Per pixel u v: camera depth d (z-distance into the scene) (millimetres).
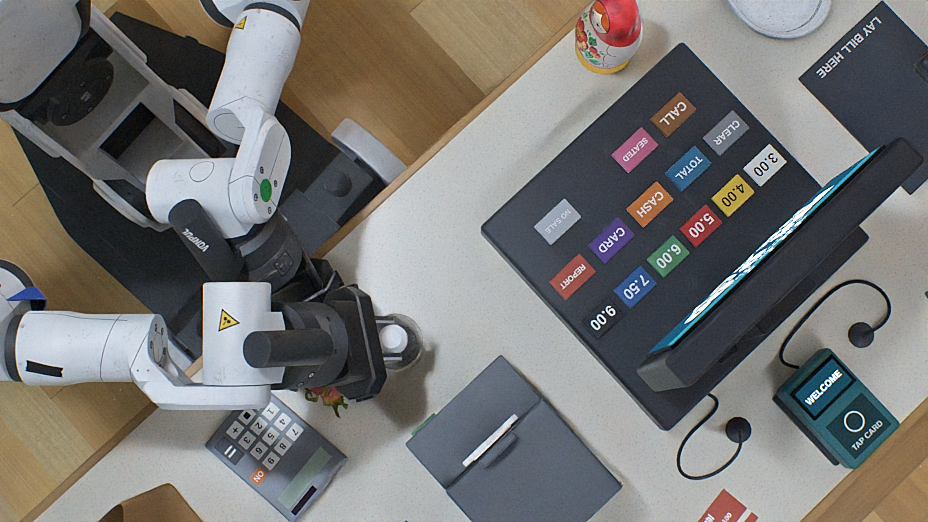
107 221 2334
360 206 2306
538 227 1492
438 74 2541
